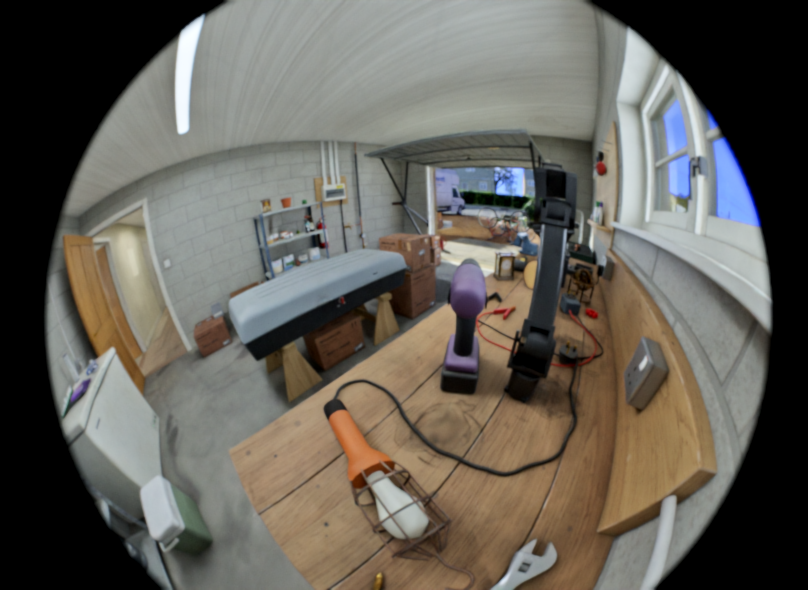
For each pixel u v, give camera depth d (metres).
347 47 0.614
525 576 0.112
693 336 0.138
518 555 0.142
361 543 0.187
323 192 2.933
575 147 1.909
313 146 2.542
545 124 1.703
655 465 0.105
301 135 2.133
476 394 0.417
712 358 0.081
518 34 0.386
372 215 3.917
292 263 2.812
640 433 0.177
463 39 0.556
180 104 0.371
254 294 1.311
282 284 1.422
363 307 2.465
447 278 3.522
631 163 0.512
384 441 0.339
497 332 0.597
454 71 0.975
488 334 0.592
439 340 0.581
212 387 1.528
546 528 0.171
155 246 1.340
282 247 2.835
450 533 0.198
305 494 0.245
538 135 2.171
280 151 2.212
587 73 0.476
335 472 0.285
